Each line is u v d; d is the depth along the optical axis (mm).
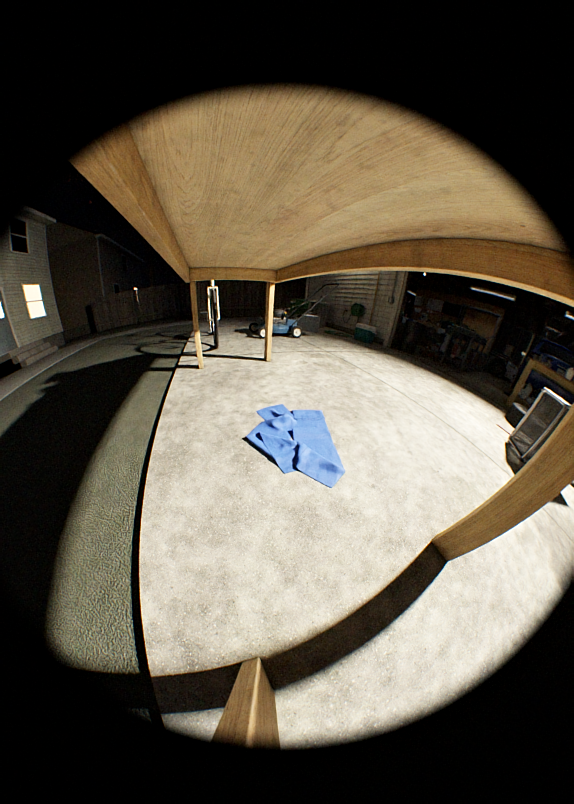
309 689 115
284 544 398
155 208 173
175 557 330
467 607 180
